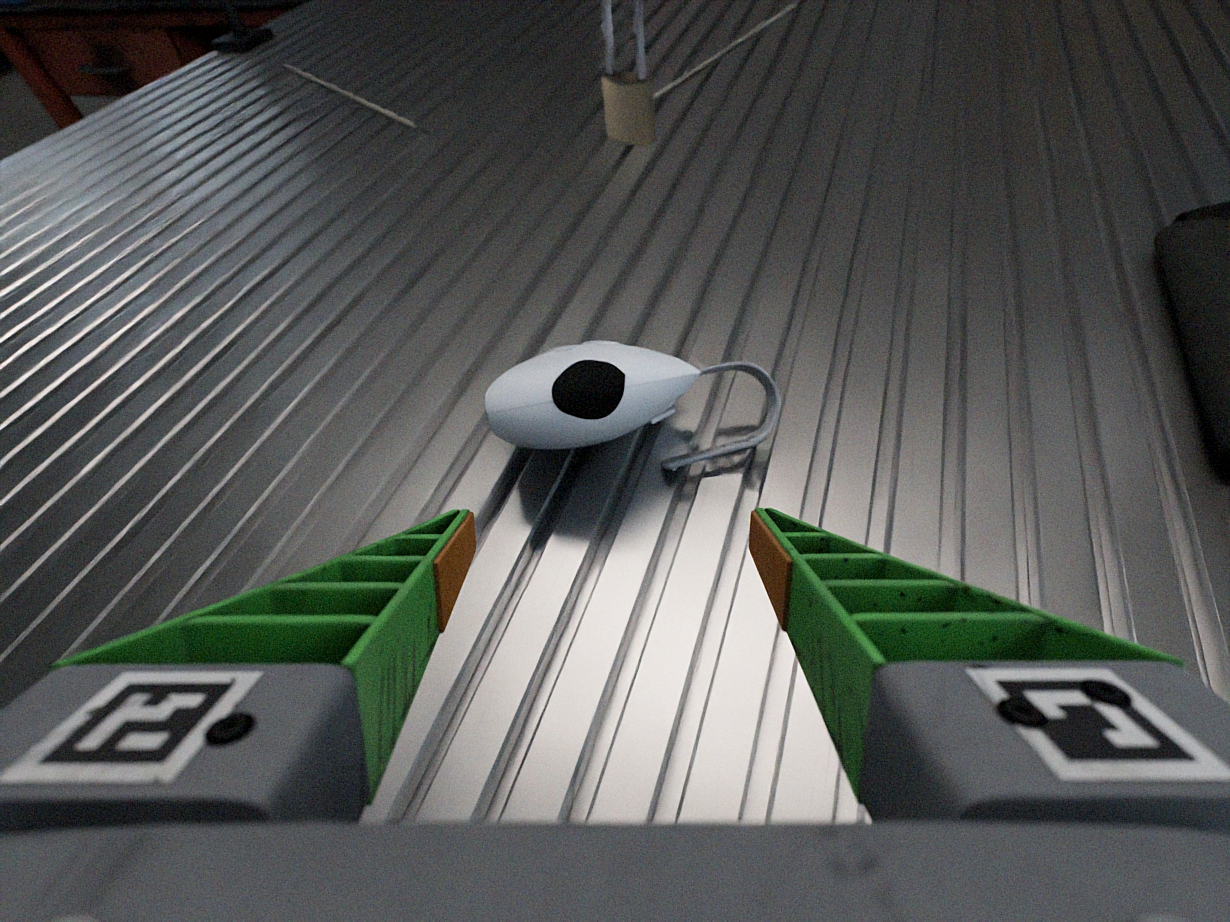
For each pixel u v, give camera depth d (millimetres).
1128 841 52
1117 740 69
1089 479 311
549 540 304
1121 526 280
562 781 235
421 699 260
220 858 51
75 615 303
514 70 726
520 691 258
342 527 322
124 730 72
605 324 408
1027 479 308
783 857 50
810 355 370
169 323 459
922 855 50
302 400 393
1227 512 279
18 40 1506
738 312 403
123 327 460
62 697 78
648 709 249
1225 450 281
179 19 1316
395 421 369
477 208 532
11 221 596
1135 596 259
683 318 404
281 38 903
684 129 582
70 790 64
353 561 121
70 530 339
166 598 304
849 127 579
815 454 338
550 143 591
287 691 78
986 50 632
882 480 323
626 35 767
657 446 336
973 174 483
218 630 97
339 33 891
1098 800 62
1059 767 65
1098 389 332
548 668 276
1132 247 406
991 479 302
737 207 488
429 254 485
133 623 297
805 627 113
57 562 325
